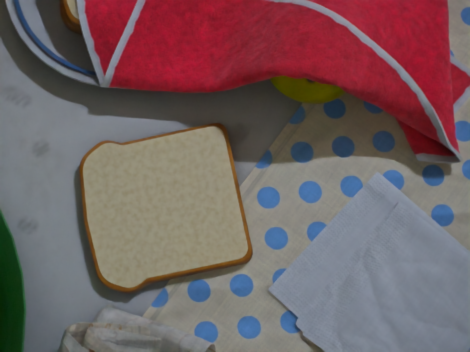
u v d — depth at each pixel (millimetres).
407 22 604
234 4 607
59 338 594
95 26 604
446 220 599
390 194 602
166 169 608
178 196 602
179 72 607
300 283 592
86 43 608
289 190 610
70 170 624
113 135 628
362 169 611
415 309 580
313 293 589
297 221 605
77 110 635
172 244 594
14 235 614
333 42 560
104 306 598
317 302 587
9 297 550
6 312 560
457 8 637
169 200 602
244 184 613
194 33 609
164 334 574
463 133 613
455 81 621
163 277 589
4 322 562
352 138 617
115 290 597
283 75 559
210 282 597
